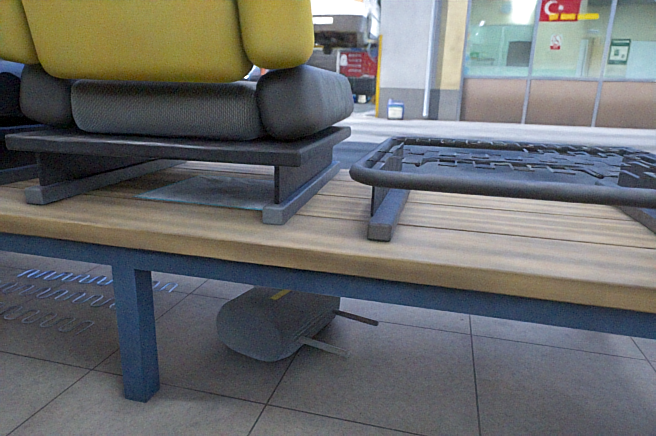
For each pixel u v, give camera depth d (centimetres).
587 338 97.2
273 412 72.3
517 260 55.4
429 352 90.2
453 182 54.8
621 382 82.5
